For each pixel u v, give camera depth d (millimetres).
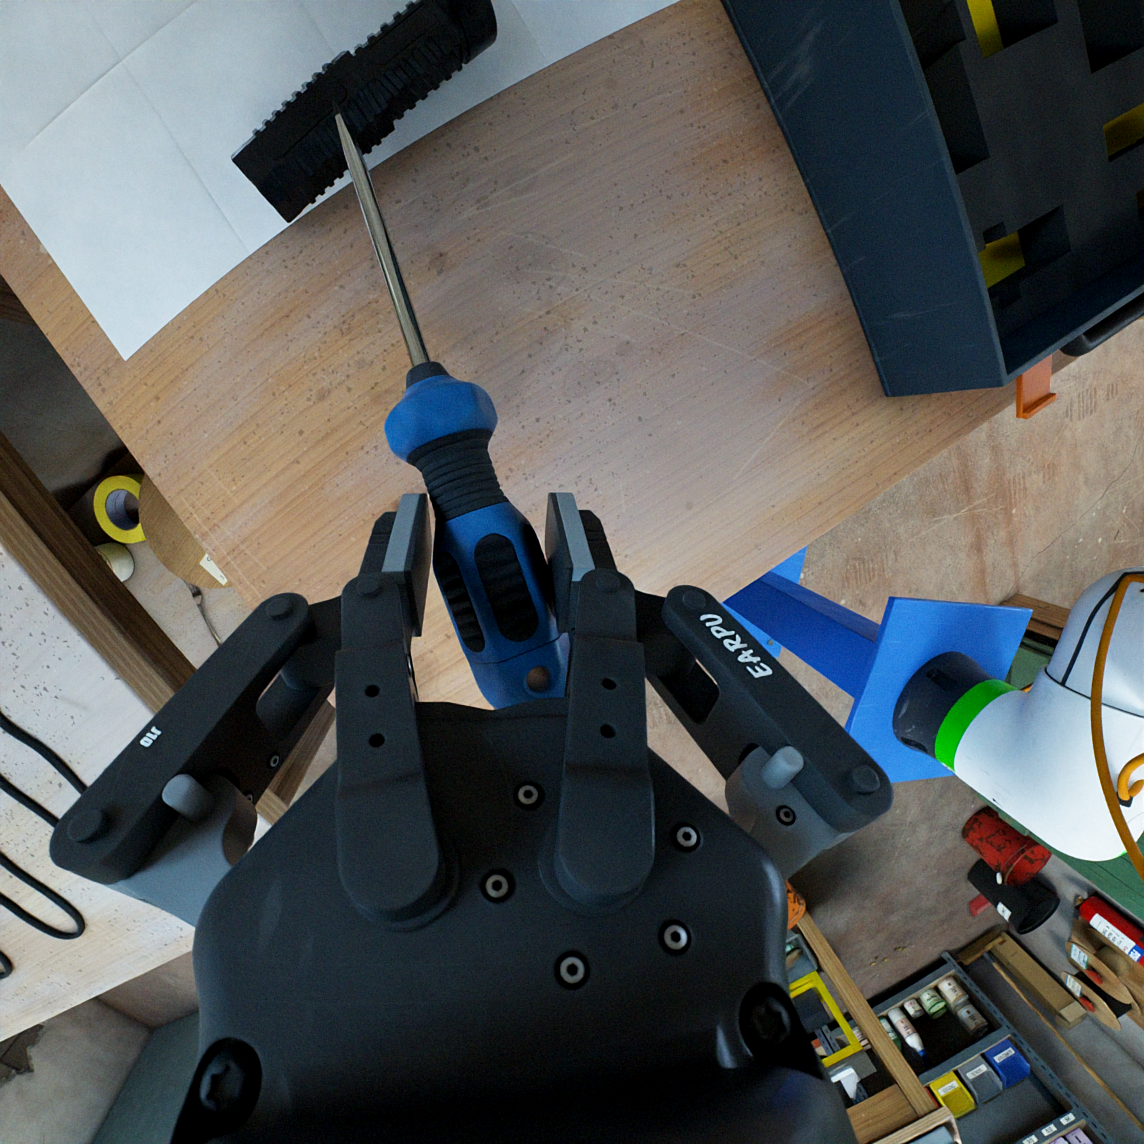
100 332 197
